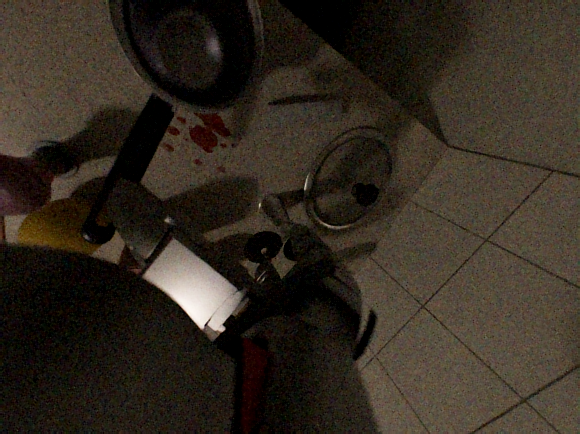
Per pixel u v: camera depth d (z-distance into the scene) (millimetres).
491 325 314
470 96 404
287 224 279
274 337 59
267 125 282
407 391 387
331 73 275
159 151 256
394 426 393
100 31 193
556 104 309
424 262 406
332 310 89
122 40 130
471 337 330
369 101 312
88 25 188
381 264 479
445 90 445
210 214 321
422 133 375
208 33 215
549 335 269
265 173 316
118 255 306
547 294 277
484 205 349
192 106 159
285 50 246
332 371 53
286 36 240
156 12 192
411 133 367
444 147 410
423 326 386
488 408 300
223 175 297
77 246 217
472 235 354
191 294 88
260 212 345
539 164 311
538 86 329
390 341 429
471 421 312
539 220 296
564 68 310
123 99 221
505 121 353
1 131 204
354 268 521
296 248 182
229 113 260
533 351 277
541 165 309
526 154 325
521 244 305
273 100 269
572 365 251
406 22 566
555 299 271
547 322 273
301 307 84
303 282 87
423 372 372
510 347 294
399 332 419
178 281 87
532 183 308
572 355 253
